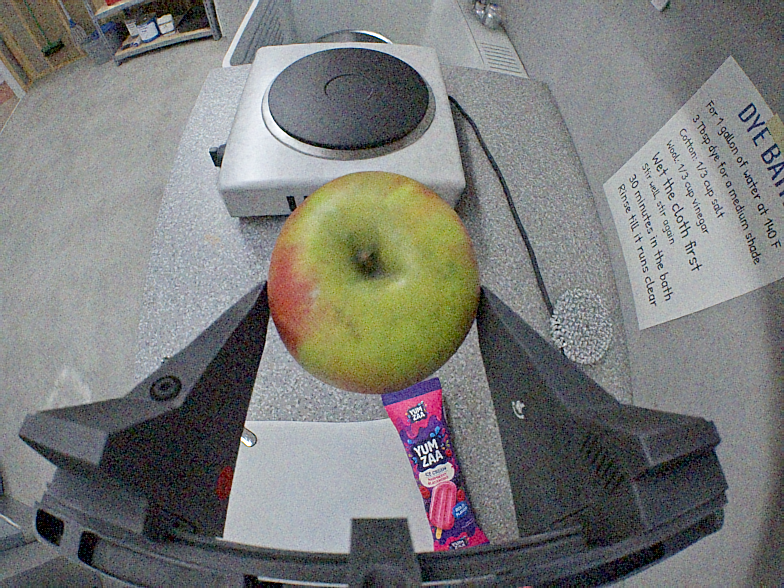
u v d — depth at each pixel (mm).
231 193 312
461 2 645
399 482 315
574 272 400
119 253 1261
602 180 418
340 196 96
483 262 390
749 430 180
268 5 656
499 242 399
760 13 86
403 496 312
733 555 146
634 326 371
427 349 94
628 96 326
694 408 259
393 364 91
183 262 357
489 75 494
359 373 92
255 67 355
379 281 95
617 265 404
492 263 391
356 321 87
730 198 207
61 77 1606
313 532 292
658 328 328
